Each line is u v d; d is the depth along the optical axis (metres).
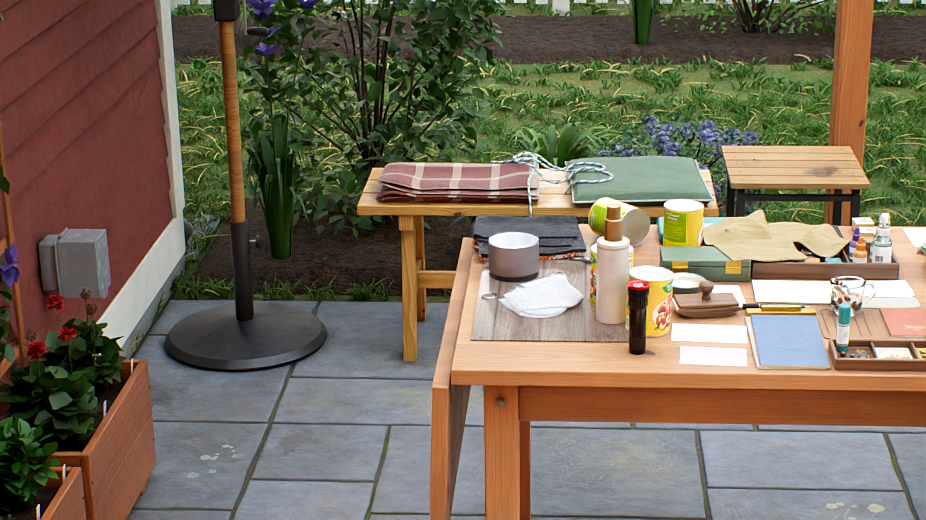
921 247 3.246
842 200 4.446
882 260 3.121
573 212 4.486
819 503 3.857
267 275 5.242
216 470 4.056
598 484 3.962
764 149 4.719
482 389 4.480
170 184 5.189
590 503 3.873
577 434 4.215
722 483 3.956
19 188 3.799
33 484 3.310
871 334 2.866
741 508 3.840
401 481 3.988
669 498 3.891
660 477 3.990
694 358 2.784
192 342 4.710
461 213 4.507
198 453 4.143
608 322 2.922
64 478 3.375
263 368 4.615
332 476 4.019
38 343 3.476
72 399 3.490
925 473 3.991
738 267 3.102
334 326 4.912
